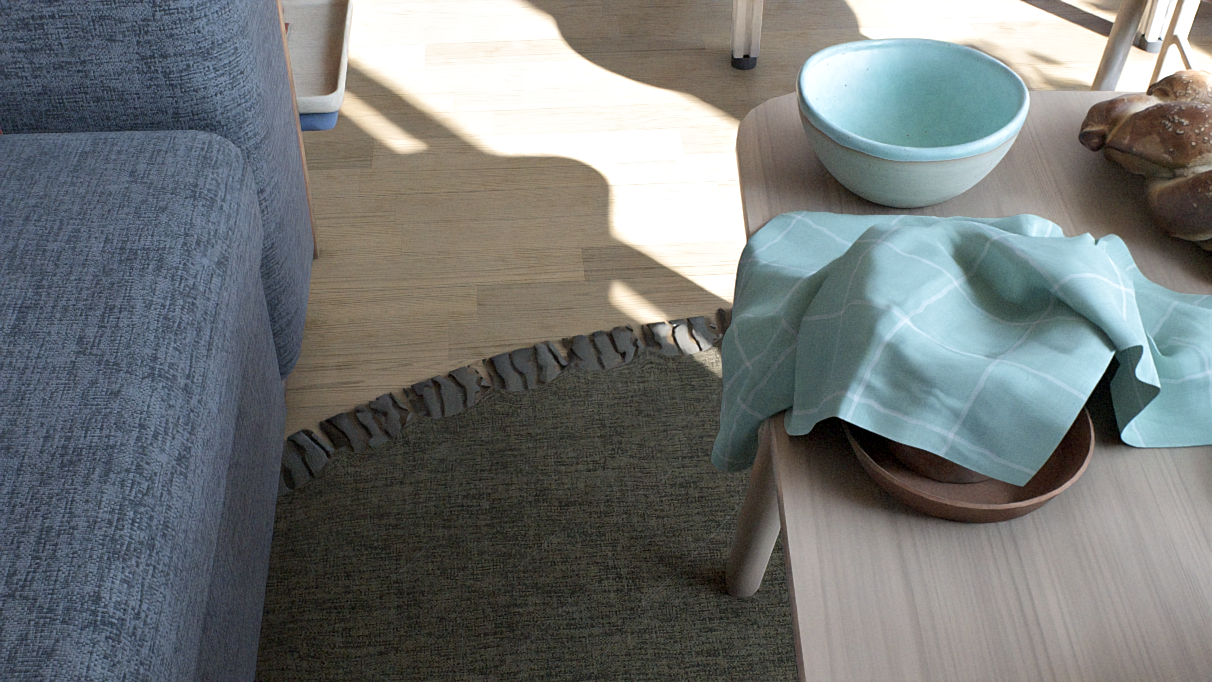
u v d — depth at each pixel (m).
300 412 1.543
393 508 1.432
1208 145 0.924
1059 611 0.712
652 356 1.608
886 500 0.769
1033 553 0.741
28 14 1.163
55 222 1.087
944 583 0.726
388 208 1.831
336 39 1.790
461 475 1.467
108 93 1.216
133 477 0.894
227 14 1.209
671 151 1.933
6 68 1.192
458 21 2.210
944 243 0.778
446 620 1.325
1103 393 0.834
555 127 1.979
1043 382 0.688
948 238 0.779
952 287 0.751
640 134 1.966
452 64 2.110
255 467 1.248
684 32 2.185
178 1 1.172
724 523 1.417
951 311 0.741
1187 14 1.739
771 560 1.381
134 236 1.076
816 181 1.000
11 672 0.778
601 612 1.333
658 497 1.444
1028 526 0.755
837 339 0.758
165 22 1.179
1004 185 0.996
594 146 1.942
